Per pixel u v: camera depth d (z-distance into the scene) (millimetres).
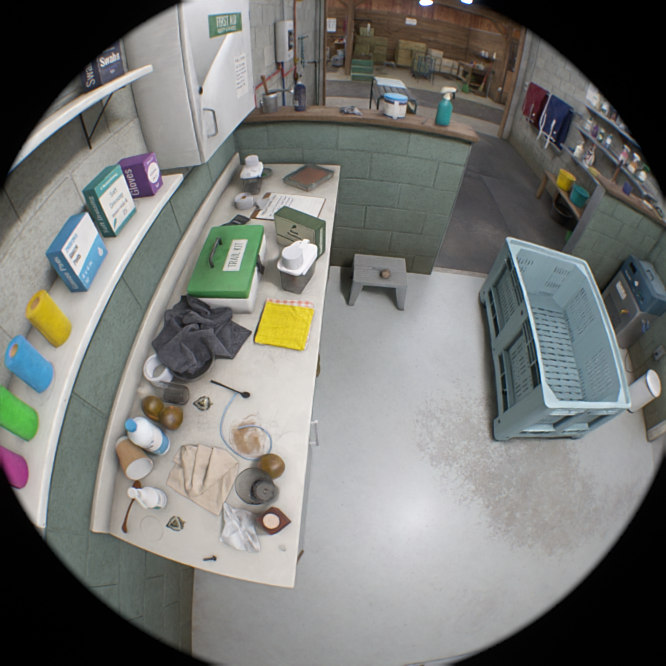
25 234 418
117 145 672
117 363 859
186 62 587
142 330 979
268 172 1673
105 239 615
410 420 1841
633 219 1543
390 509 1547
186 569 1185
